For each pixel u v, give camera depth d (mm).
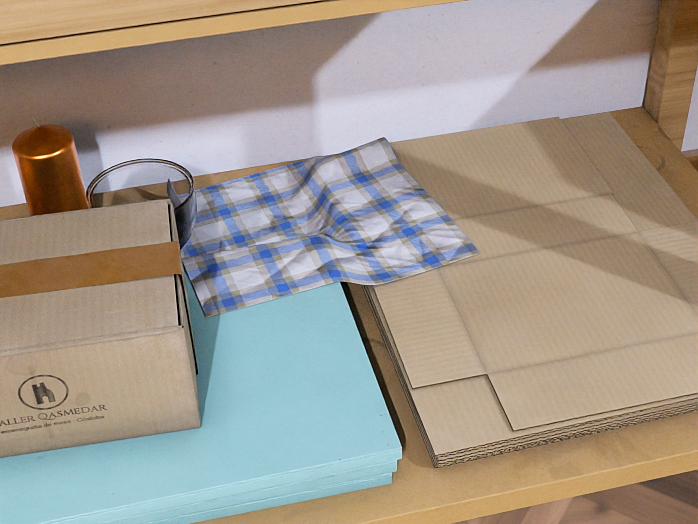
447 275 1205
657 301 1163
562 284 1189
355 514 998
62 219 1058
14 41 635
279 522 994
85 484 973
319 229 1310
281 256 1208
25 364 931
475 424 1043
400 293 1185
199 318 1137
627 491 1244
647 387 1068
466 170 1357
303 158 1487
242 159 1465
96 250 1020
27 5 624
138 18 645
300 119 1447
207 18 657
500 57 1458
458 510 1013
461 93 1480
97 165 1419
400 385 1121
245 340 1109
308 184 1364
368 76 1430
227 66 1373
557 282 1192
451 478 1027
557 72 1495
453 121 1506
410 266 1220
